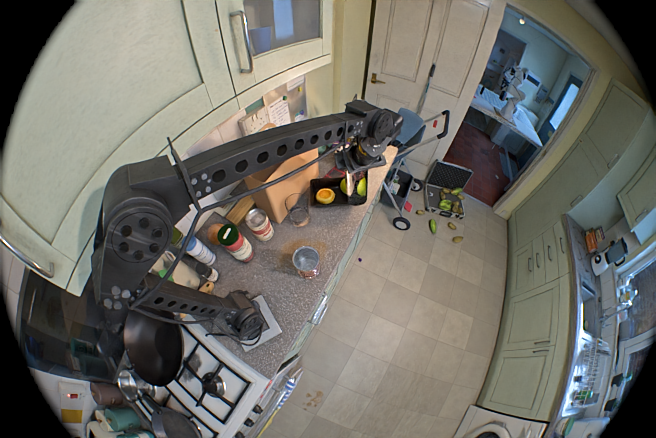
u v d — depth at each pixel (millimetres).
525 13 398
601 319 384
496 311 1376
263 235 687
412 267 1622
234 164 181
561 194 985
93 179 139
